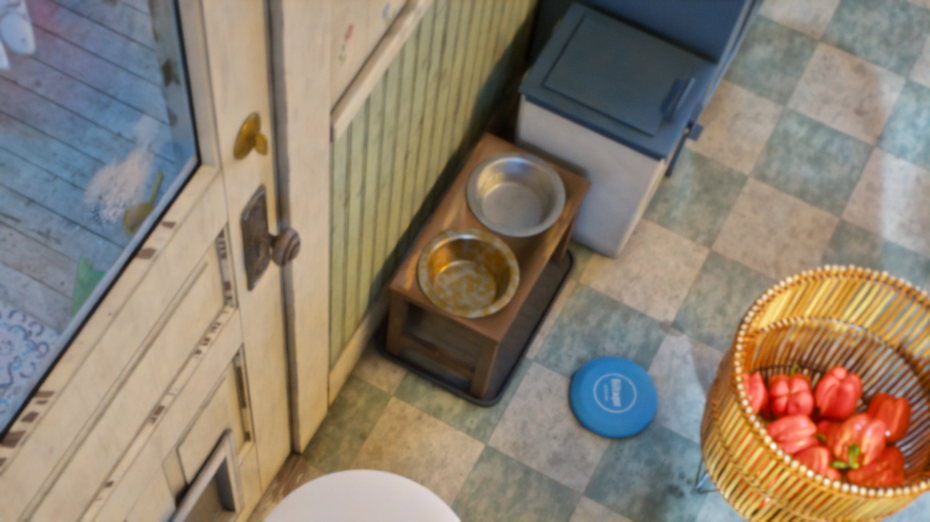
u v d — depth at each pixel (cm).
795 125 294.7
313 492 184.1
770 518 248.7
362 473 185.7
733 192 287.4
